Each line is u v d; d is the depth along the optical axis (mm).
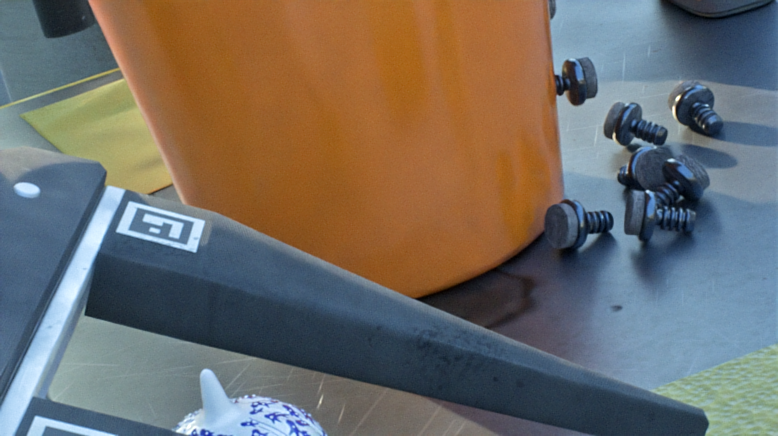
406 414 640
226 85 681
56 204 343
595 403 351
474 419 624
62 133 1114
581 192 805
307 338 345
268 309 342
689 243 723
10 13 1907
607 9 1083
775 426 502
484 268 737
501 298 716
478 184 717
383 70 674
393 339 345
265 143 692
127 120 1107
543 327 681
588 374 353
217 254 349
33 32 1899
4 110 1211
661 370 625
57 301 318
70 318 314
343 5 656
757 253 698
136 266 338
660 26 1022
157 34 683
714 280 684
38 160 363
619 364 637
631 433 354
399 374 348
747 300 661
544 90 745
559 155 777
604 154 845
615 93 927
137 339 768
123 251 339
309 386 682
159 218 358
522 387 350
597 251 738
